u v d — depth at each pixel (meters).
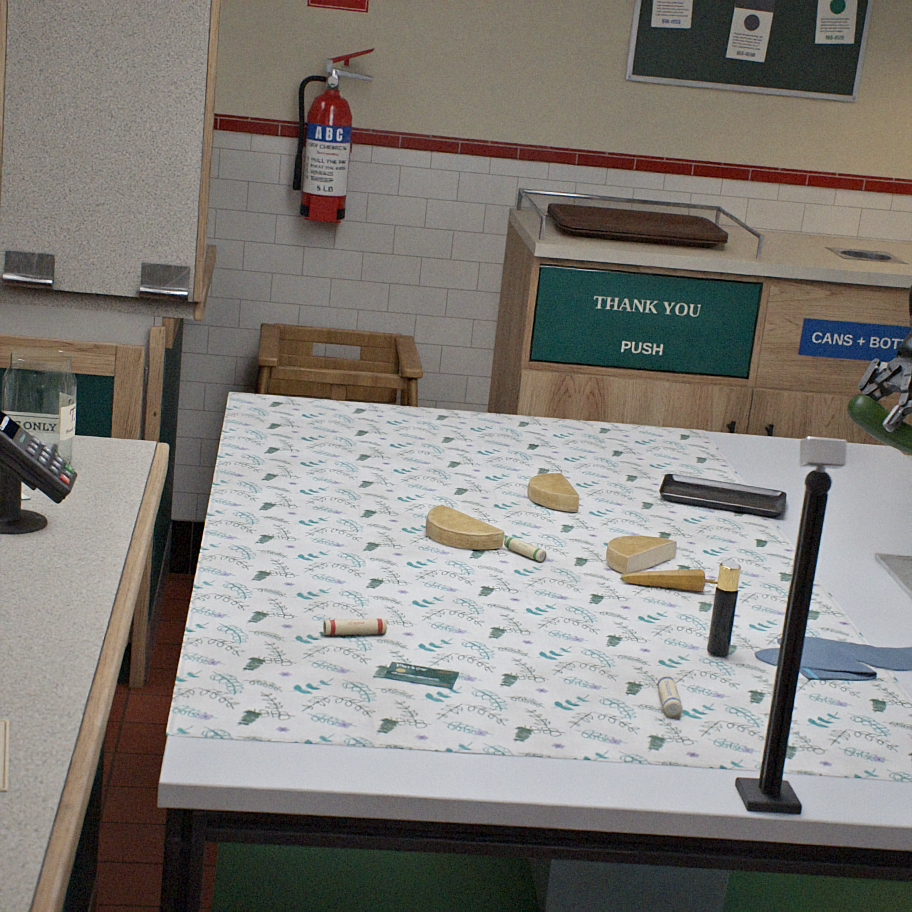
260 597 2.423
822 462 1.872
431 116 4.621
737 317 4.304
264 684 2.150
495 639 2.364
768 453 3.427
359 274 4.718
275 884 2.924
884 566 2.819
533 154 4.662
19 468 2.384
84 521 2.478
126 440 2.871
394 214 4.682
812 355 4.342
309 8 4.521
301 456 3.081
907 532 3.026
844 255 4.477
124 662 4.164
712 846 1.972
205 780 1.902
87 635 2.098
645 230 4.320
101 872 3.367
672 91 4.657
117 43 3.792
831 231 4.797
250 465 2.999
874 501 3.186
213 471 4.832
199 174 3.860
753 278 4.278
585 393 4.301
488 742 2.058
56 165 3.828
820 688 2.320
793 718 2.218
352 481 2.972
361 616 2.393
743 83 4.658
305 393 4.616
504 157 4.658
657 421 4.337
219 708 2.073
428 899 2.927
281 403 3.405
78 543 2.392
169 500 4.646
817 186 4.753
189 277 3.900
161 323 3.952
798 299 4.301
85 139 3.823
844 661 2.394
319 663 2.227
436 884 2.975
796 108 4.698
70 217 3.852
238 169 4.616
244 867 2.966
